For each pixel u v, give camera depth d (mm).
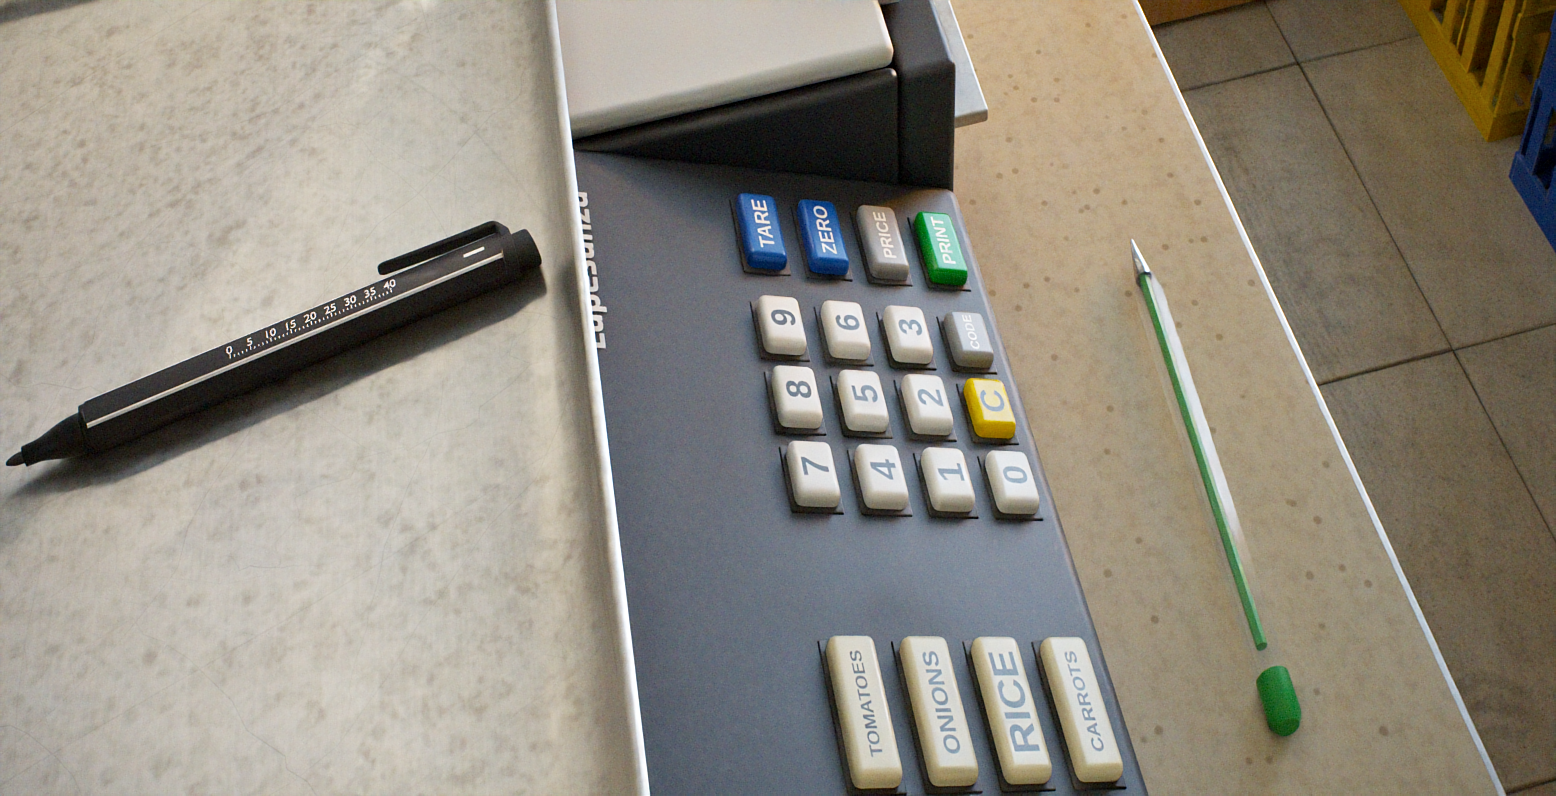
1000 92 547
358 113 424
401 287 372
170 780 312
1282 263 1761
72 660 330
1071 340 480
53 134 429
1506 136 1845
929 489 395
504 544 339
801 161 461
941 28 462
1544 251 1741
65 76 443
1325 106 1901
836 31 453
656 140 446
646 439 382
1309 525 435
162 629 333
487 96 424
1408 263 1748
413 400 364
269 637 329
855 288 436
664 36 457
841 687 348
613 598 315
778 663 353
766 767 335
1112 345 478
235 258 396
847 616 366
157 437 364
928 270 448
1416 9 1961
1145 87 543
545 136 409
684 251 426
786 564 370
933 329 435
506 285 383
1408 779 390
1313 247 1771
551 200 396
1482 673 1452
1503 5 1773
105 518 351
